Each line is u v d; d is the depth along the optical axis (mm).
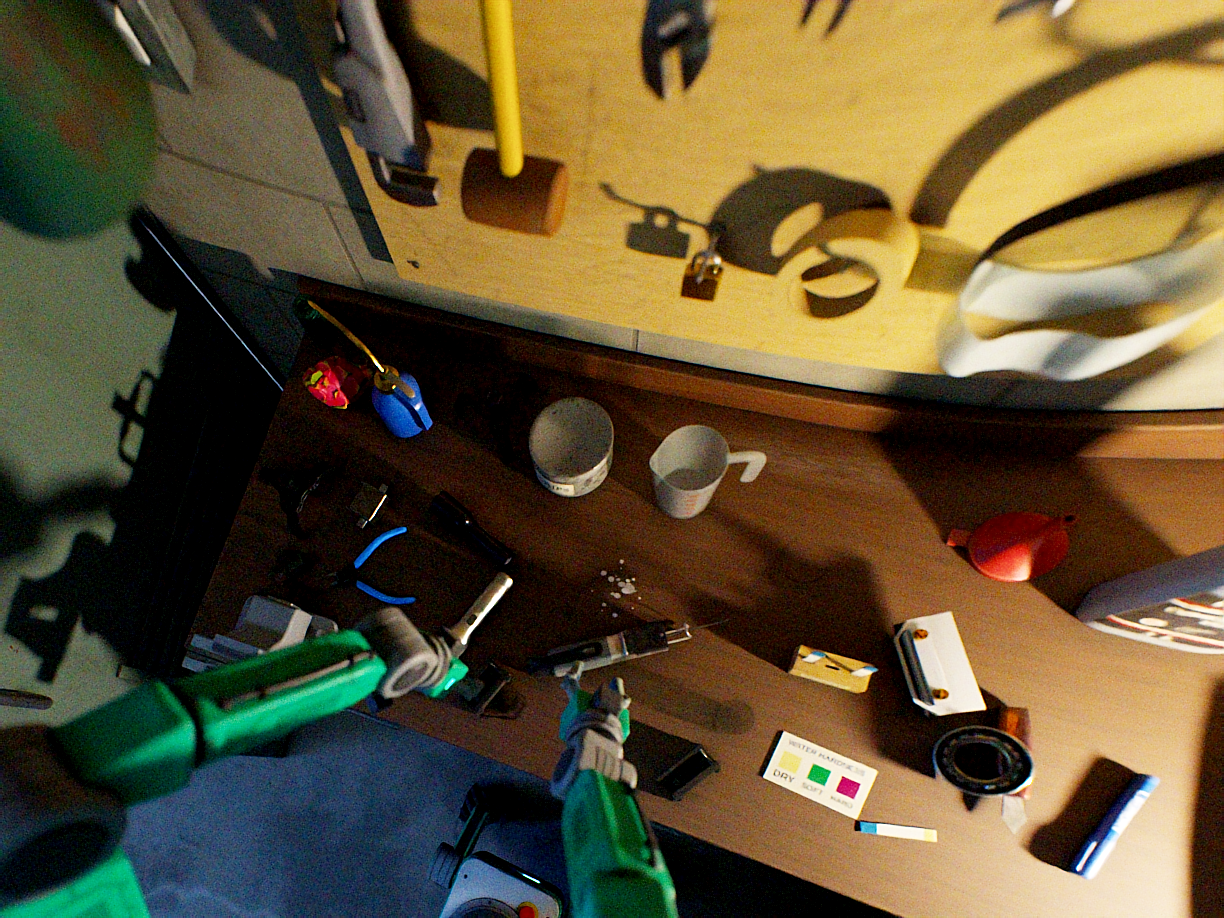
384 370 1042
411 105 726
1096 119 640
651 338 1006
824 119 655
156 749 536
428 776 1984
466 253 941
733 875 1794
